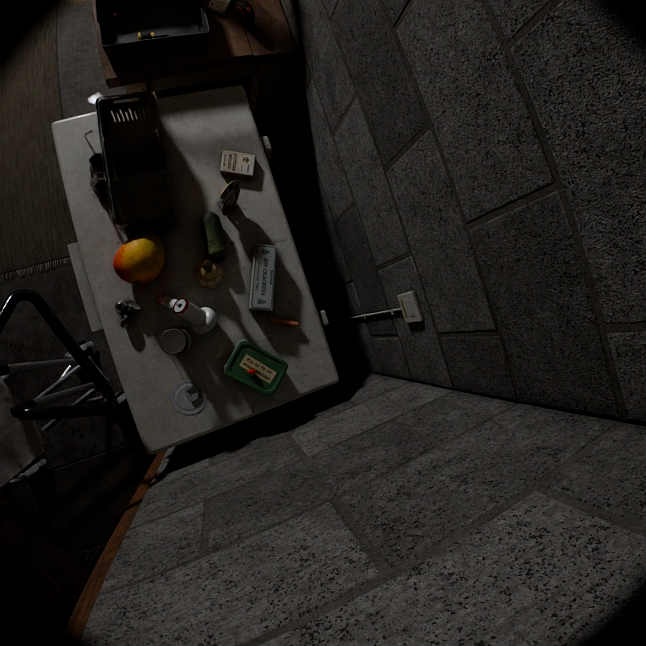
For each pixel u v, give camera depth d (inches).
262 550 20.07
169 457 46.35
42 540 57.72
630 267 17.58
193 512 27.70
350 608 14.04
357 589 15.08
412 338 42.27
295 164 61.21
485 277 28.20
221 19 42.77
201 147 42.20
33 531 57.36
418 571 14.98
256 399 41.95
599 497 15.10
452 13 22.21
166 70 40.86
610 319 19.54
